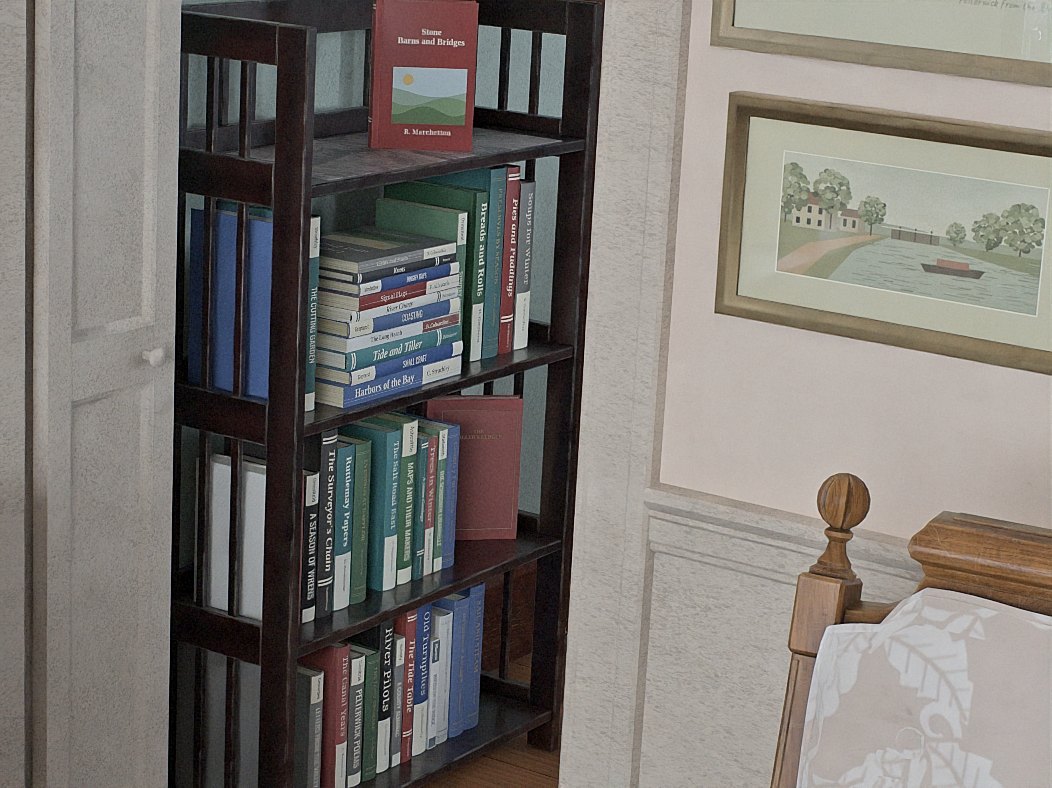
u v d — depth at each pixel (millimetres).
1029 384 2194
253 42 3252
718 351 2367
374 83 3576
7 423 2992
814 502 2338
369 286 3444
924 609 1748
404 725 3788
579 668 2512
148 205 3136
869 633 1773
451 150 3617
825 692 1775
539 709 4049
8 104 2897
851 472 2310
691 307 2375
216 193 3334
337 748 3653
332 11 3665
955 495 2254
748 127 2284
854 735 1762
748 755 2430
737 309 2317
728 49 2303
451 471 3766
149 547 3252
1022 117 2153
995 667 1712
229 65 3497
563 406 3931
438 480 3741
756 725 2418
